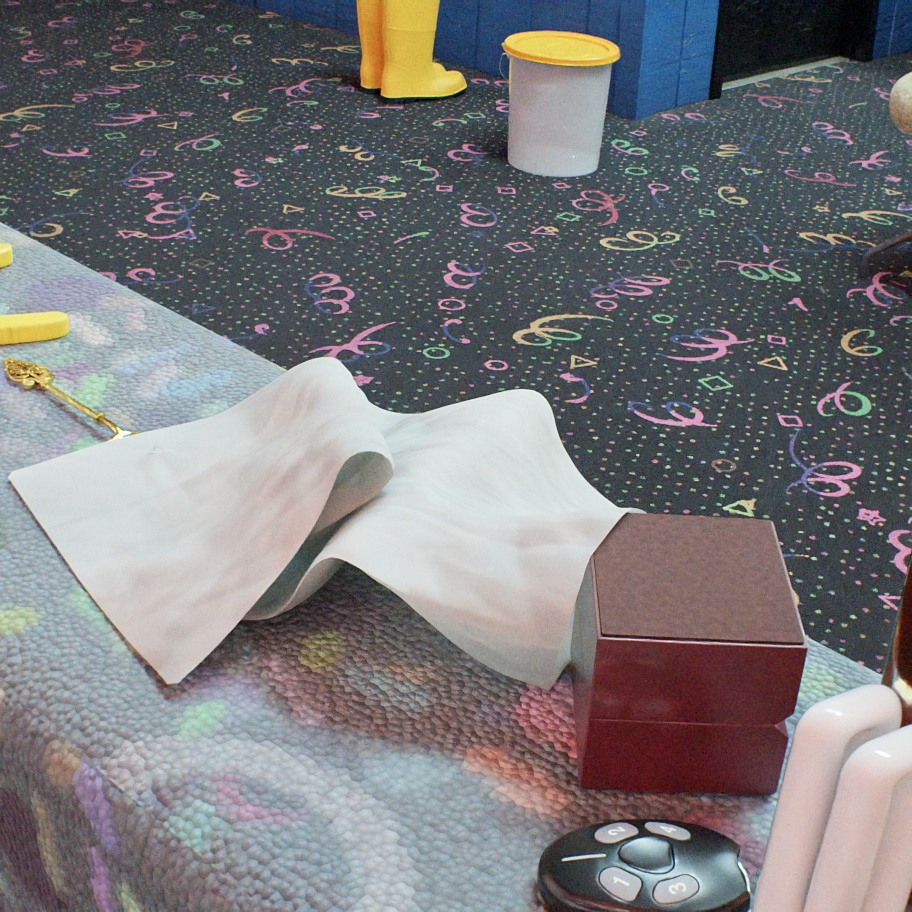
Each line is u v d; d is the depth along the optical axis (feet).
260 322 9.459
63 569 1.716
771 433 8.551
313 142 12.626
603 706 1.389
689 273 10.546
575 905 1.276
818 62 16.134
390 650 1.623
